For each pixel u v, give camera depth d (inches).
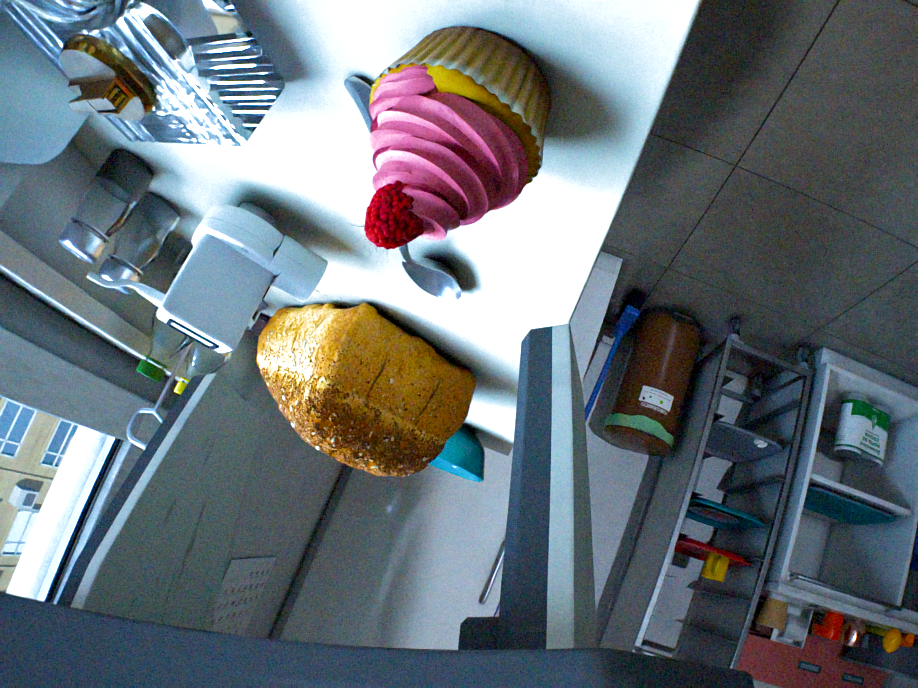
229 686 1.98
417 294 17.38
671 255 72.17
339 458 19.91
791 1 34.92
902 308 59.37
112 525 3.46
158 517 3.78
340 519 66.02
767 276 66.88
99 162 17.67
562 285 13.10
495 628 2.68
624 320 85.20
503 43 7.05
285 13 8.11
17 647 2.31
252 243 14.46
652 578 69.25
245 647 2.10
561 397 3.40
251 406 36.59
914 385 72.50
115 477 30.56
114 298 22.05
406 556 64.53
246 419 5.03
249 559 47.30
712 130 50.28
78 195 18.17
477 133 6.63
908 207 46.18
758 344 82.93
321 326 20.28
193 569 4.01
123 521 3.47
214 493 4.43
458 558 64.39
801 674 77.61
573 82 7.41
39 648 2.28
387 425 20.14
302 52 8.90
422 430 21.00
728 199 57.91
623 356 96.97
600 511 88.38
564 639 2.24
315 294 21.74
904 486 69.38
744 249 64.29
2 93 10.06
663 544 70.87
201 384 4.63
